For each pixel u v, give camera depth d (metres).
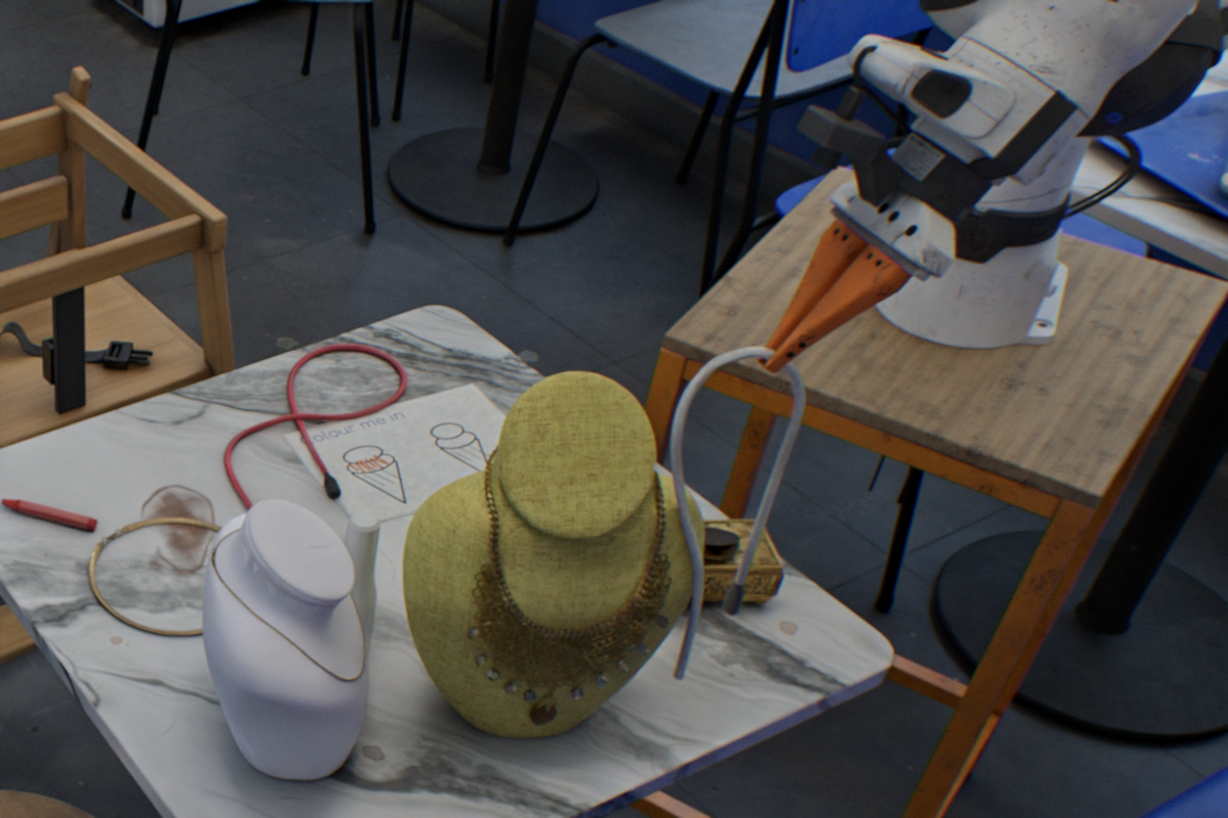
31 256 3.204
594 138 3.481
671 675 1.293
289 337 2.964
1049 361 1.565
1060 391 1.530
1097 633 2.286
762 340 1.608
